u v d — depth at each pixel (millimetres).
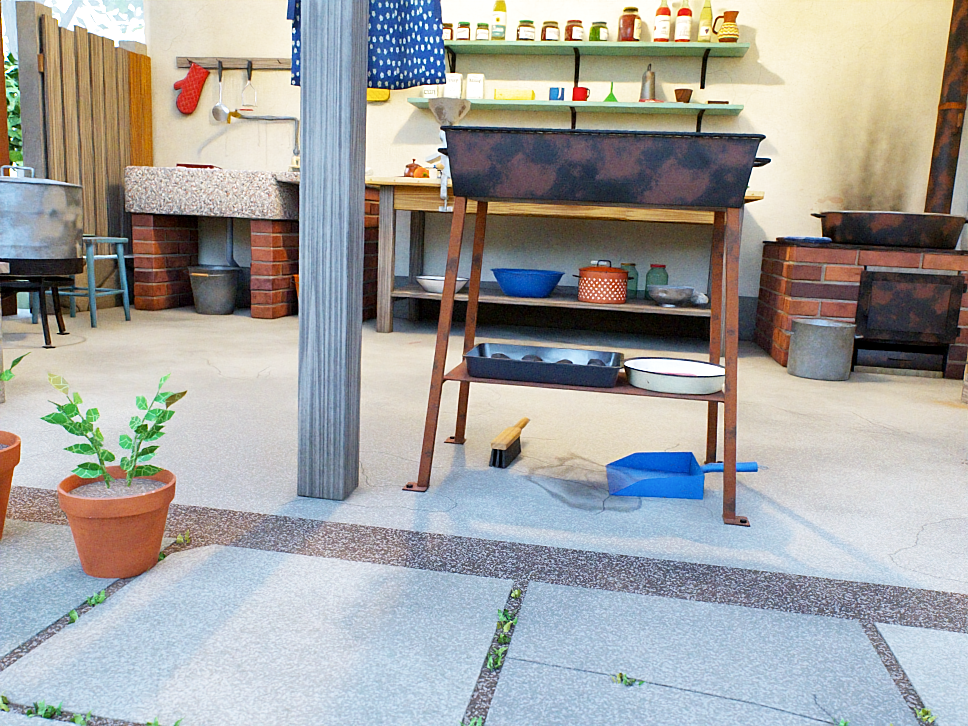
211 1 4747
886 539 1559
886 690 1023
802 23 4207
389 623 1134
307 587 1233
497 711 939
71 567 1261
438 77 1611
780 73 4264
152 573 1255
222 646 1053
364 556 1363
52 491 1602
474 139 1630
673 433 2317
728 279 1593
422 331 4265
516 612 1190
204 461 1843
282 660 1026
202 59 4791
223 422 2198
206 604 1164
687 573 1357
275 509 1562
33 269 3147
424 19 1586
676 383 1684
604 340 4255
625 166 1593
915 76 4153
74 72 4200
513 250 4667
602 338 4332
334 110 1498
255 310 4454
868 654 1111
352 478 1671
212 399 2465
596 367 1702
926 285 3460
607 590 1272
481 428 2268
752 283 4461
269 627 1107
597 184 1613
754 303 4476
